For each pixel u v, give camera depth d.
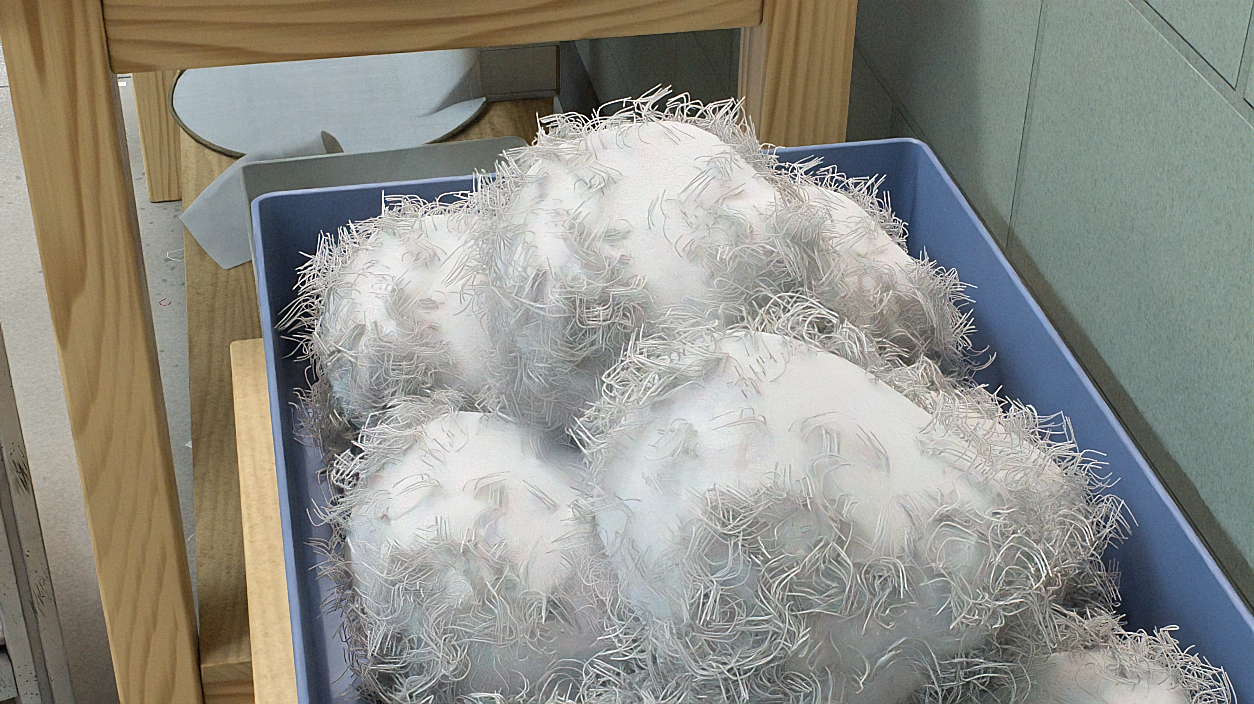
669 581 0.694
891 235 1.024
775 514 0.674
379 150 1.715
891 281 0.949
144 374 1.210
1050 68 1.027
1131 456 0.858
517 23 1.143
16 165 2.415
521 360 0.837
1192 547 0.809
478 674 0.780
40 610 1.482
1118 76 0.947
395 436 0.822
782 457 0.686
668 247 0.825
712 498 0.671
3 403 1.375
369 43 1.131
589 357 0.820
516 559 0.793
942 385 0.907
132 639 1.325
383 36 1.130
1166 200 0.911
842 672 0.679
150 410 1.225
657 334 0.761
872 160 1.093
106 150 1.121
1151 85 0.914
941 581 0.688
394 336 0.926
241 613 1.398
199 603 1.406
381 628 0.776
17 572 1.463
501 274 0.868
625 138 0.864
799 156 1.082
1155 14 0.902
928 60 1.209
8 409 1.380
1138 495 0.854
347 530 0.849
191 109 2.009
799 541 0.674
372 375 0.925
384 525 0.812
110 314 1.181
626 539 0.713
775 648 0.674
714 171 0.846
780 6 1.157
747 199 0.834
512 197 0.875
